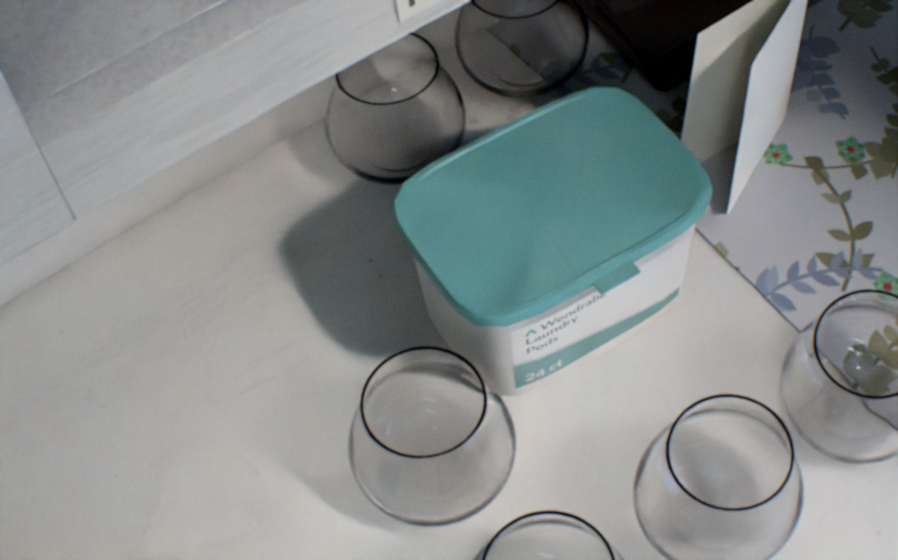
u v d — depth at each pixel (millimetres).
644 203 721
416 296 827
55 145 369
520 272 701
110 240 874
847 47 920
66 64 386
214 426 783
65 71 384
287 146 909
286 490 755
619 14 934
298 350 810
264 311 829
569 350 759
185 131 400
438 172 745
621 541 719
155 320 832
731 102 826
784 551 705
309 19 398
